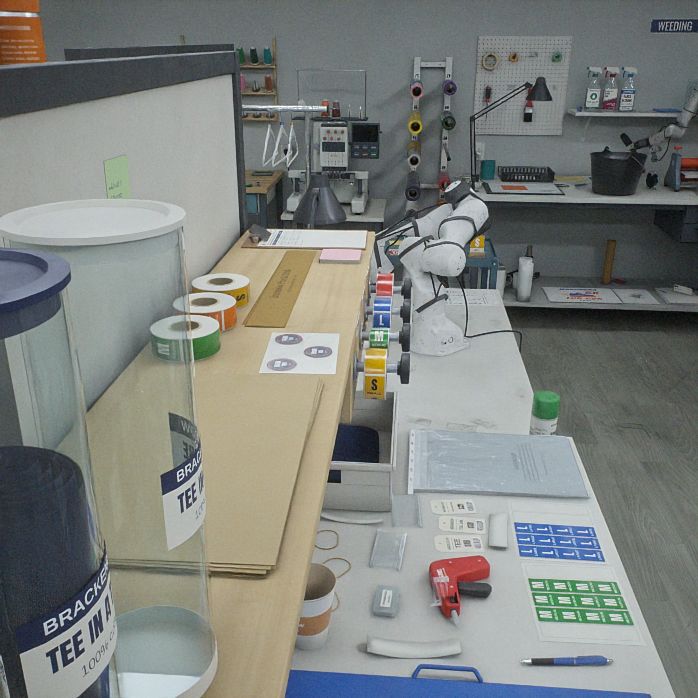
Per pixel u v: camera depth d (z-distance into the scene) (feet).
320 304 3.905
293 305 3.883
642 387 13.688
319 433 2.631
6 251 1.053
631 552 9.288
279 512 2.152
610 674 3.707
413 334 8.659
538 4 16.000
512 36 16.202
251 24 16.571
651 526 9.786
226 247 4.974
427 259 8.219
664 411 12.811
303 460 2.462
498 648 3.856
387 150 17.364
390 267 9.274
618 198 14.771
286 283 4.214
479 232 9.032
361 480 4.875
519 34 16.244
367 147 15.902
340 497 4.936
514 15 16.113
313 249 4.919
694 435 12.044
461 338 8.805
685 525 9.814
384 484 4.873
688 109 15.191
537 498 5.112
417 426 7.011
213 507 2.173
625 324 16.707
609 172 14.801
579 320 16.926
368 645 3.810
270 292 4.064
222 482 2.295
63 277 0.949
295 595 1.867
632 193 15.048
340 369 3.140
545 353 15.135
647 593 8.607
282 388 2.912
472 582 4.220
